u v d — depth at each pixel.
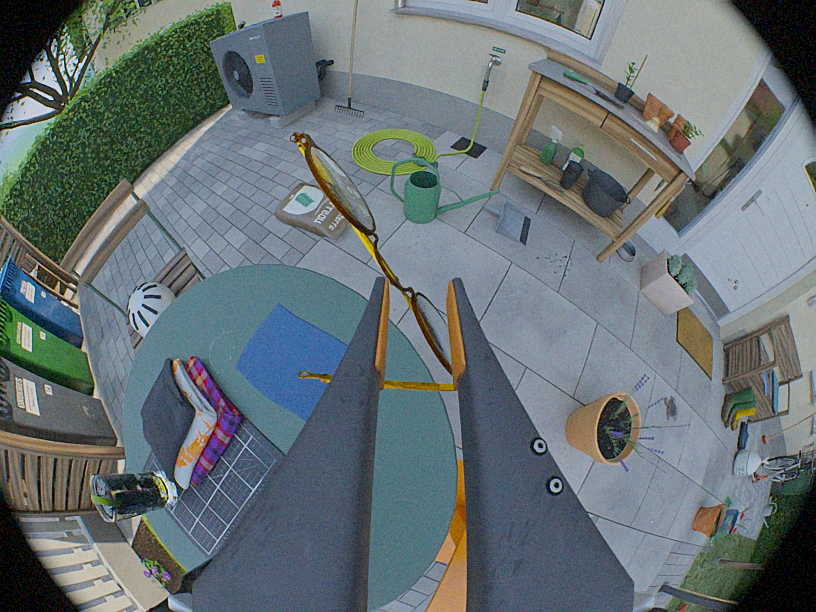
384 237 1.299
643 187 1.023
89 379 0.803
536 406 1.006
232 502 0.259
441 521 0.276
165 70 1.104
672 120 0.627
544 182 1.236
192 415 0.273
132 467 0.241
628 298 1.239
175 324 0.362
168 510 0.224
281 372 0.347
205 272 1.192
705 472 0.733
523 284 1.230
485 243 1.313
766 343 0.642
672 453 0.851
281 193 1.417
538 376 1.058
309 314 0.383
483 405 0.057
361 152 1.554
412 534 0.267
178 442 0.250
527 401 1.014
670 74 0.427
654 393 1.011
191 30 0.950
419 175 1.228
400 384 0.109
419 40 1.146
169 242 1.274
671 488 0.754
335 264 1.229
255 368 0.346
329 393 0.059
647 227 1.359
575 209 1.183
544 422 0.977
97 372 0.878
